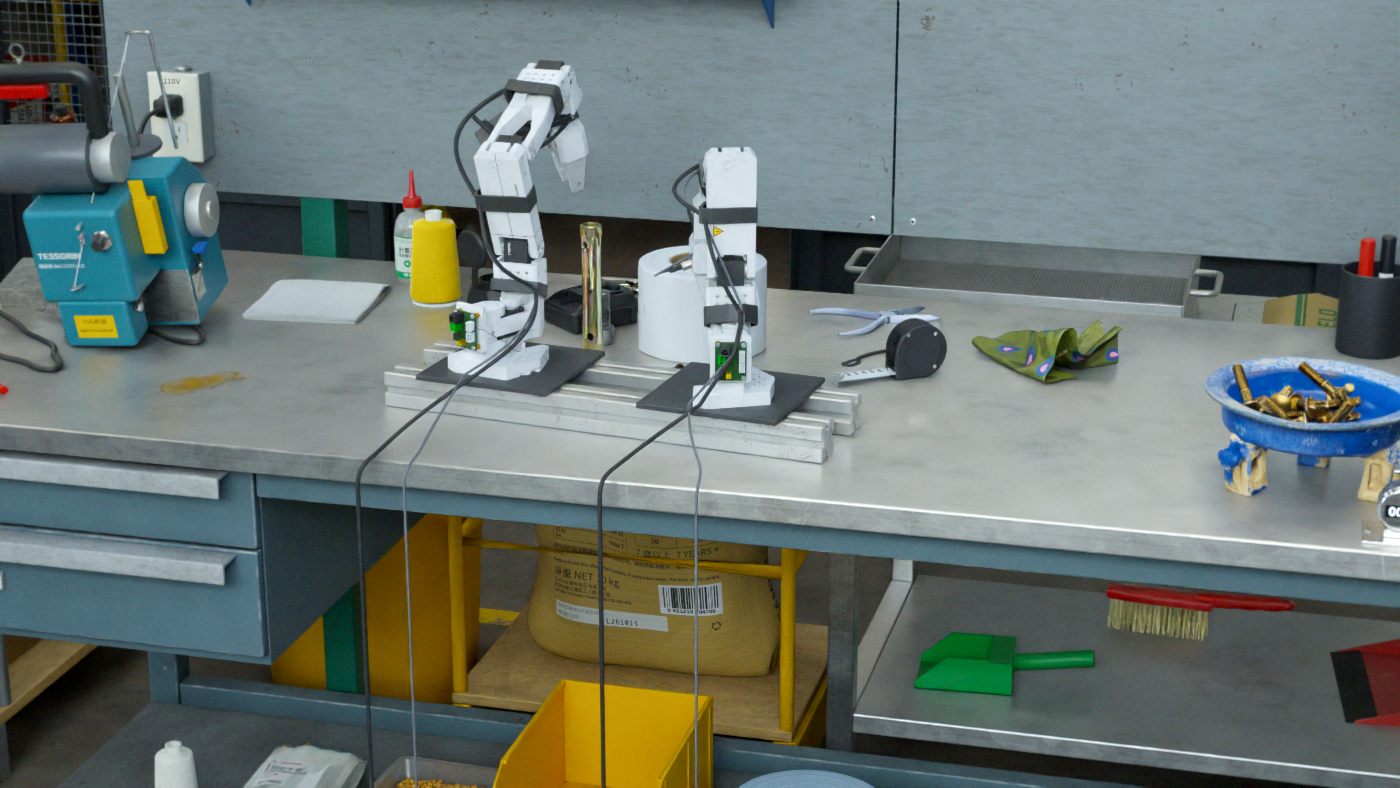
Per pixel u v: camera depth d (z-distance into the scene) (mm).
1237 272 5436
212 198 2957
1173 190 2999
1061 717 3429
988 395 2741
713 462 2530
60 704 3929
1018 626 3731
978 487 2458
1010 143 3034
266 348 2914
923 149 3065
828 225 3128
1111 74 2975
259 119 3290
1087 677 3555
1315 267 5387
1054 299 3271
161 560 2643
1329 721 3416
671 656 3749
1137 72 2967
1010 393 2748
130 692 3972
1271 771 3303
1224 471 2429
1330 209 2957
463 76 3195
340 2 3208
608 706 3237
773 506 2439
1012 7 2982
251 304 3095
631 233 6831
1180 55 2947
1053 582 4413
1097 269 3599
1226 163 2972
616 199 3192
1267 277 5422
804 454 2527
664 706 3215
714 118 3124
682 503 2464
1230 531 2343
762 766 3318
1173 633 3691
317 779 3165
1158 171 2997
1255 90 2937
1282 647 3657
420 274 3071
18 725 3856
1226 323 3012
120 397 2736
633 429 2595
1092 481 2475
